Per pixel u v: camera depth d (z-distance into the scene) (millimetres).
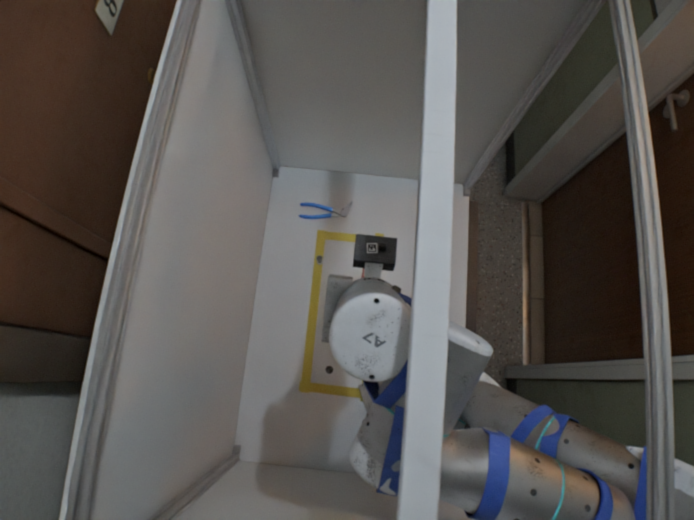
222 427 1013
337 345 477
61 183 533
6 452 477
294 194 1339
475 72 859
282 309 1252
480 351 491
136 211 479
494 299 2183
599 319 1678
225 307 946
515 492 484
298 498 864
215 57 708
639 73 536
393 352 473
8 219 448
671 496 411
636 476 564
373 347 473
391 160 1257
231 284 979
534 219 2294
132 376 528
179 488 735
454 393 492
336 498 891
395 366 475
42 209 492
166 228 592
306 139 1189
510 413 706
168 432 665
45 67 477
